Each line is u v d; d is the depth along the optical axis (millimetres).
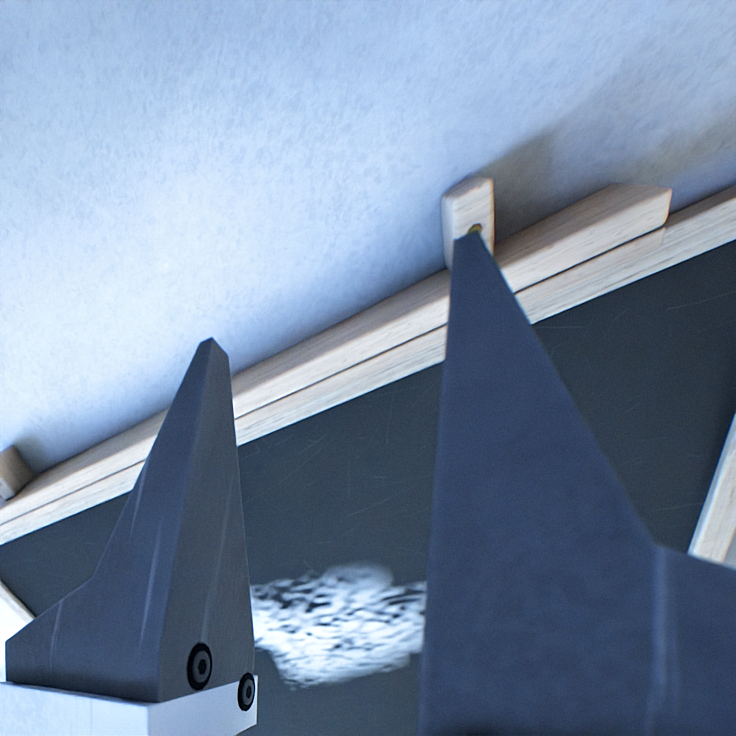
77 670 72
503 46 233
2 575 633
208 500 72
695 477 344
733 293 267
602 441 340
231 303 344
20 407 451
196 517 69
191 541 68
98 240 334
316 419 376
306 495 431
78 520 522
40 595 647
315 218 298
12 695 78
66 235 336
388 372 332
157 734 63
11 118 295
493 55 235
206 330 361
